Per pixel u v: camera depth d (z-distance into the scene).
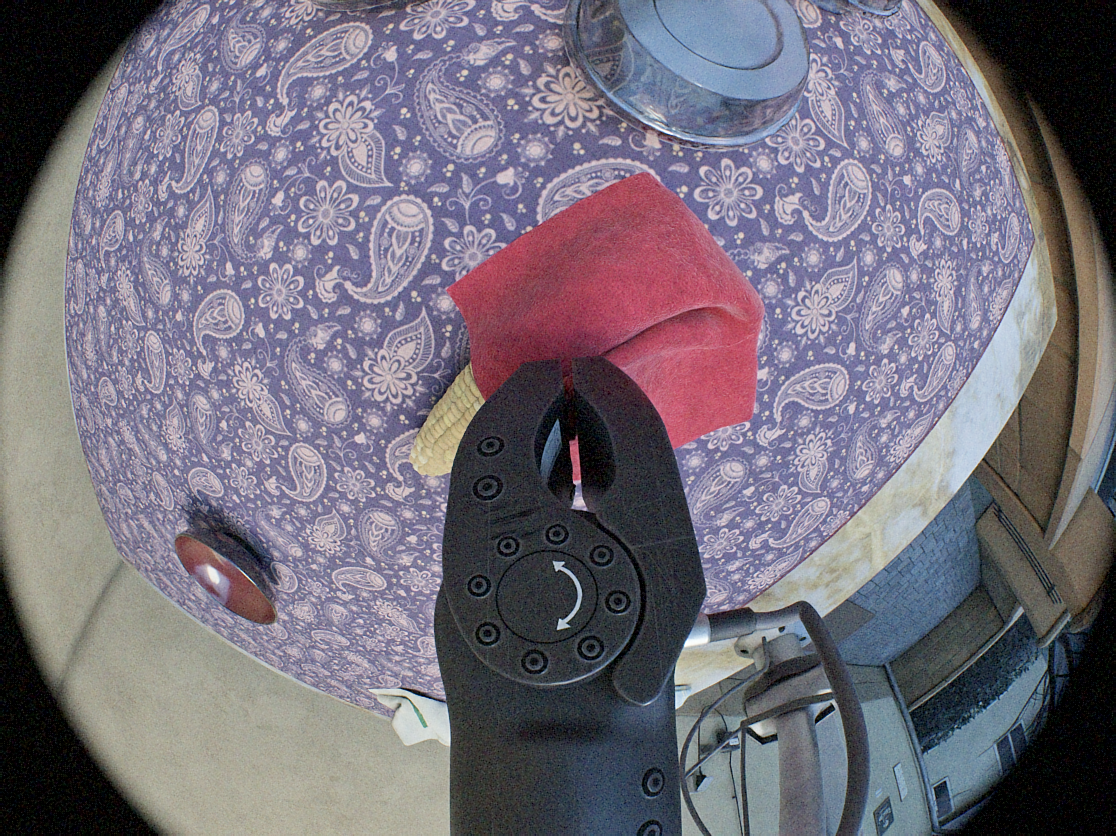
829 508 0.305
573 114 0.161
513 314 0.188
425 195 0.181
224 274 0.191
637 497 0.100
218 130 0.136
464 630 0.079
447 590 0.086
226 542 0.281
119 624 0.387
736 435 0.261
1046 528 0.484
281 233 0.183
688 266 0.165
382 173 0.173
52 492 0.222
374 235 0.191
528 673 0.072
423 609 0.367
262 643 0.478
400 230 0.190
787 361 0.232
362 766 0.601
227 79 0.115
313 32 0.114
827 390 0.243
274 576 0.356
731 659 0.461
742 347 0.219
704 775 0.980
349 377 0.235
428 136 0.164
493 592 0.086
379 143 0.163
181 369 0.223
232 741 0.431
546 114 0.161
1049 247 0.164
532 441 0.117
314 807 0.430
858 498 0.302
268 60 0.117
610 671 0.080
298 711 0.617
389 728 0.733
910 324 0.213
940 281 0.192
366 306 0.212
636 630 0.087
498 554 0.092
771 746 1.311
